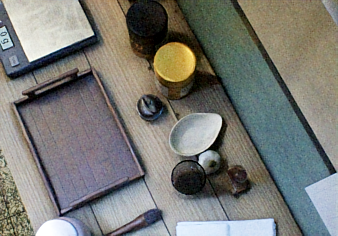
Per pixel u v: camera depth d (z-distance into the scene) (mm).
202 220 970
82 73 1028
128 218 969
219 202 981
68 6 1056
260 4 672
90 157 996
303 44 601
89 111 1023
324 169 713
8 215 1769
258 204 981
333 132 631
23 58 1029
